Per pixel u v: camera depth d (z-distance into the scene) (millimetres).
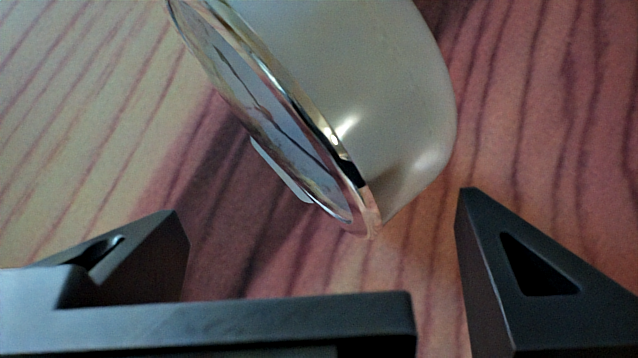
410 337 67
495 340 100
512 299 95
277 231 244
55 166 261
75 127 264
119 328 71
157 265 113
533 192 236
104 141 261
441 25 254
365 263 238
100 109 264
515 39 250
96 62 269
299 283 239
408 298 70
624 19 246
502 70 247
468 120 245
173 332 70
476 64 249
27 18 278
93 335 71
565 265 100
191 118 259
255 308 71
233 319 70
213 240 247
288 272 241
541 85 244
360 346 69
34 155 263
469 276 118
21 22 278
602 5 248
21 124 267
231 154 253
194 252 247
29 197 260
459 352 227
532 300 94
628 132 237
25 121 267
